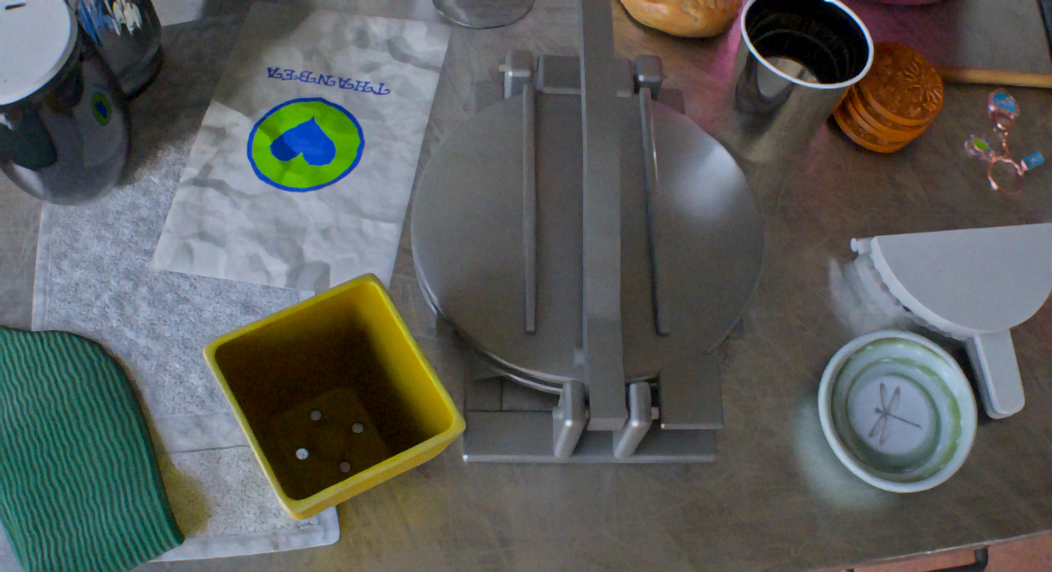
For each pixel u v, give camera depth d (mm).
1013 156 603
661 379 471
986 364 504
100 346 490
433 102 585
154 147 553
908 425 500
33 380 475
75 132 452
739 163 580
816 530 479
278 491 376
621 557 467
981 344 509
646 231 506
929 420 502
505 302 482
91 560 424
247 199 539
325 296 420
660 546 471
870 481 470
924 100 579
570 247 498
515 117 533
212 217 532
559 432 445
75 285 507
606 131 469
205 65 583
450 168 515
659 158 528
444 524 469
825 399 488
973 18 662
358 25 607
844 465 496
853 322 536
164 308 506
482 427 481
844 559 472
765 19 537
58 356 483
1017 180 594
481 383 493
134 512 439
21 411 463
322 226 535
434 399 421
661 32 624
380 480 421
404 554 460
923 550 476
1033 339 539
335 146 561
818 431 504
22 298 505
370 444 480
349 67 591
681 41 622
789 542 475
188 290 512
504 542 467
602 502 480
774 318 534
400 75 591
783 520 481
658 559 468
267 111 568
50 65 415
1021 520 486
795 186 575
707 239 506
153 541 433
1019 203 585
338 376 485
